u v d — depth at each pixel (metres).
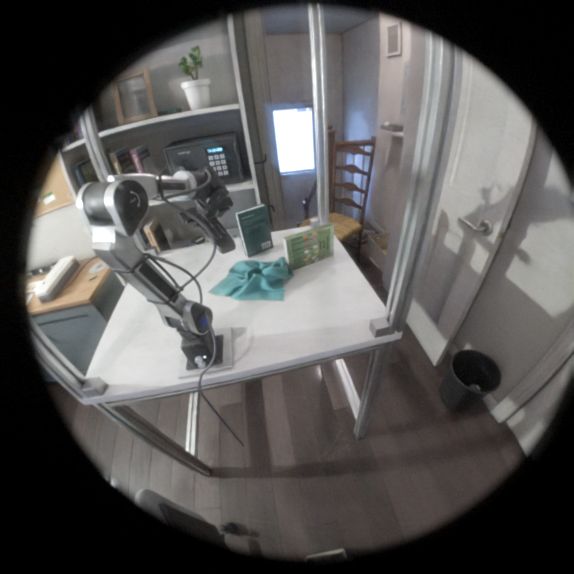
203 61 0.933
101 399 0.526
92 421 1.276
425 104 0.326
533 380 0.939
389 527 0.876
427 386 1.386
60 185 1.076
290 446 1.190
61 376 0.450
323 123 0.852
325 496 1.005
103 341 0.657
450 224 1.142
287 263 0.854
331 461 1.123
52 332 1.130
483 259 0.973
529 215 0.872
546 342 0.874
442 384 1.300
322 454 1.151
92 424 1.261
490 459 1.031
